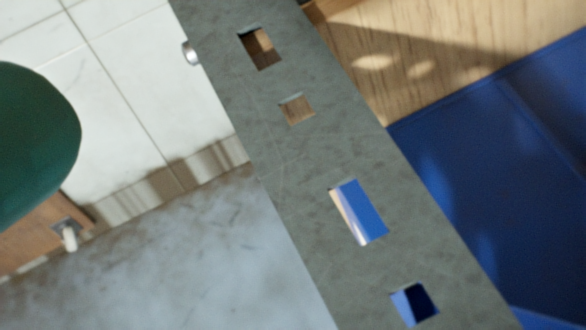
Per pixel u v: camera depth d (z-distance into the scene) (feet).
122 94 5.199
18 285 6.034
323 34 1.016
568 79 1.146
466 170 1.110
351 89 0.901
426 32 1.081
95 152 5.477
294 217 0.824
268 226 5.727
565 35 1.193
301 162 0.862
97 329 5.625
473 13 1.088
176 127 5.584
